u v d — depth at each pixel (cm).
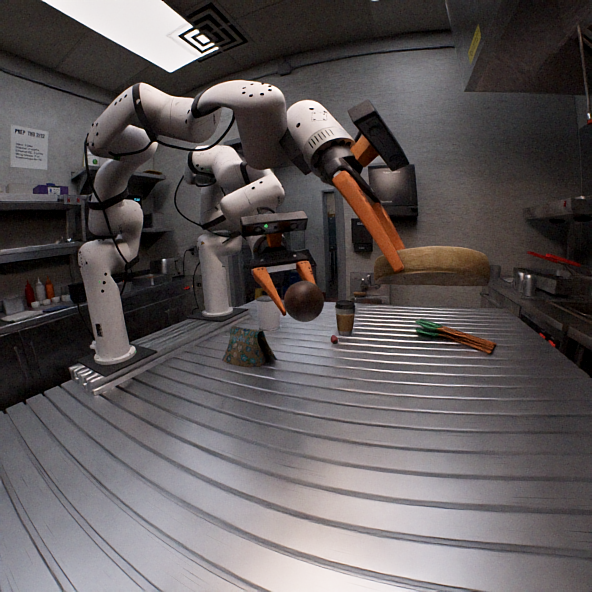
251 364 68.7
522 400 40.6
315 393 55.2
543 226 140.9
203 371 66.5
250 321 110.0
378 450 36.3
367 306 124.0
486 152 147.0
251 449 38.6
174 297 218.3
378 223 25.5
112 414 44.7
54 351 118.2
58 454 30.9
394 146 30.2
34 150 136.0
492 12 51.8
